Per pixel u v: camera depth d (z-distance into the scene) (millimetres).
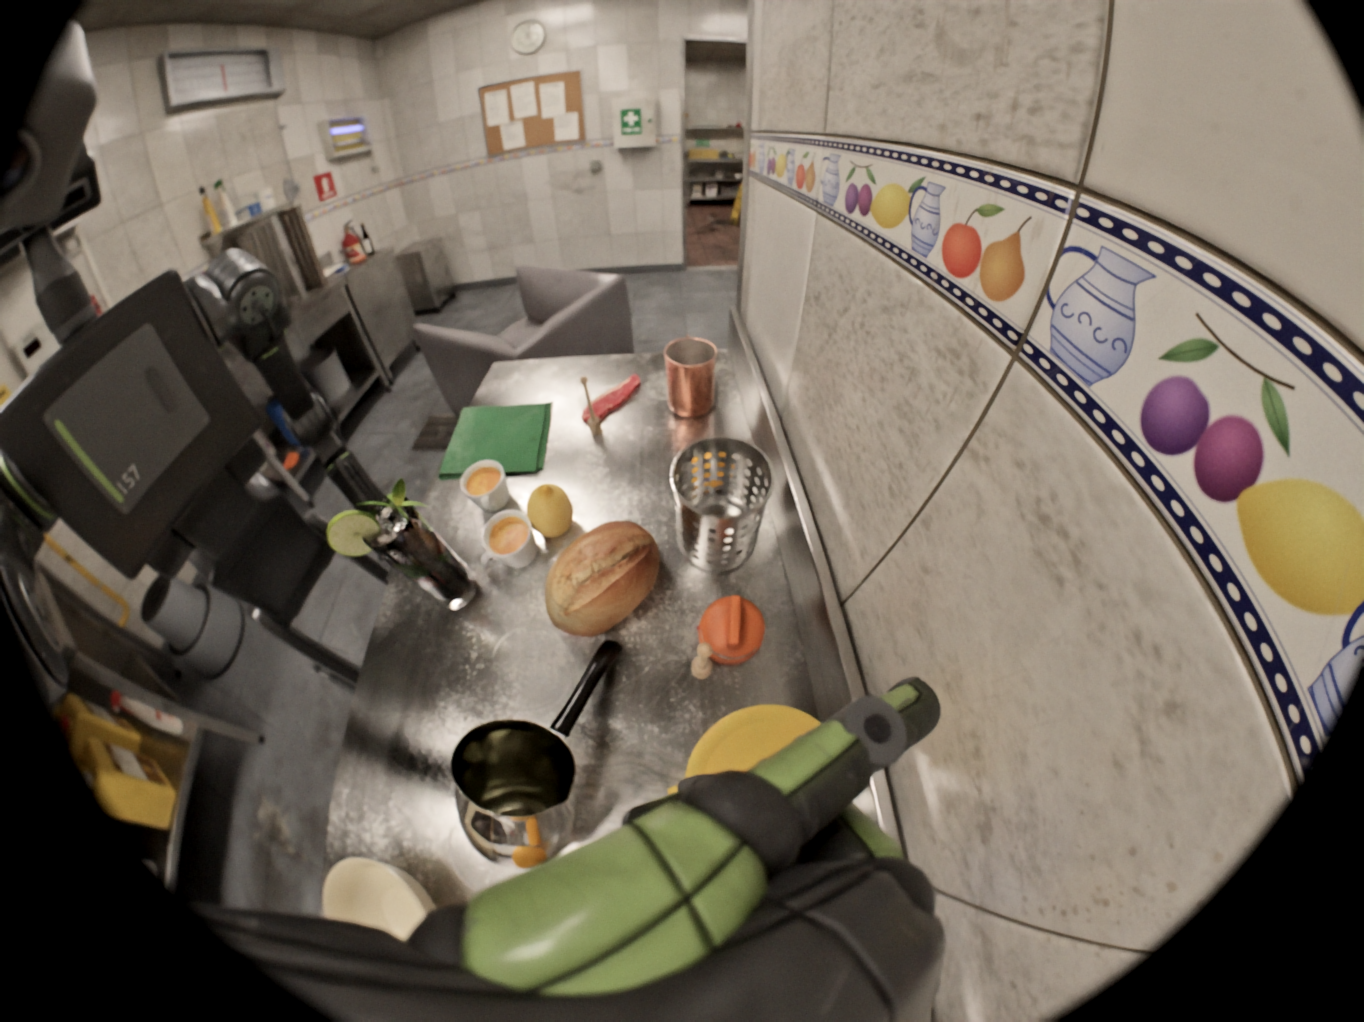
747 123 529
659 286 3250
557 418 608
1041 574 101
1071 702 67
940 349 176
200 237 818
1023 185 103
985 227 130
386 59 1853
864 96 203
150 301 124
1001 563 125
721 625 311
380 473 1519
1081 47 53
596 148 2752
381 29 1585
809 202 337
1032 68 77
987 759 96
